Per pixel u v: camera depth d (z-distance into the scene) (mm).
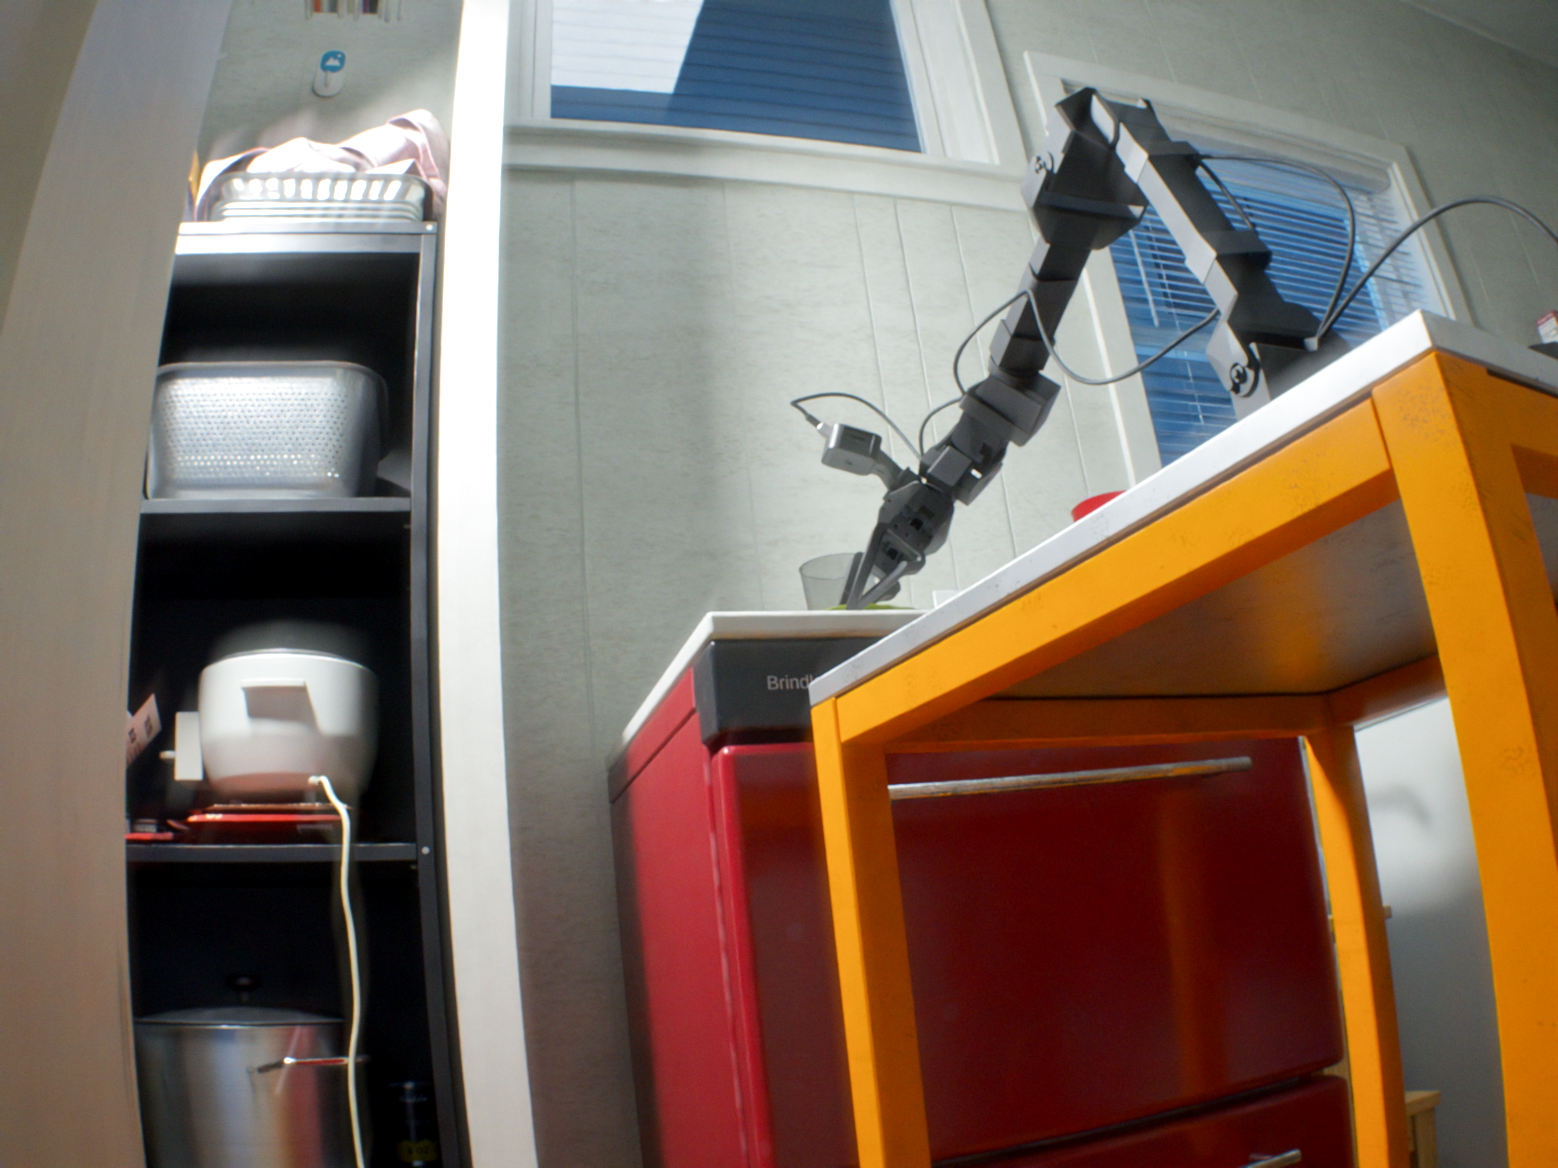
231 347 1477
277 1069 978
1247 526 423
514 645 1514
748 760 899
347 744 1209
